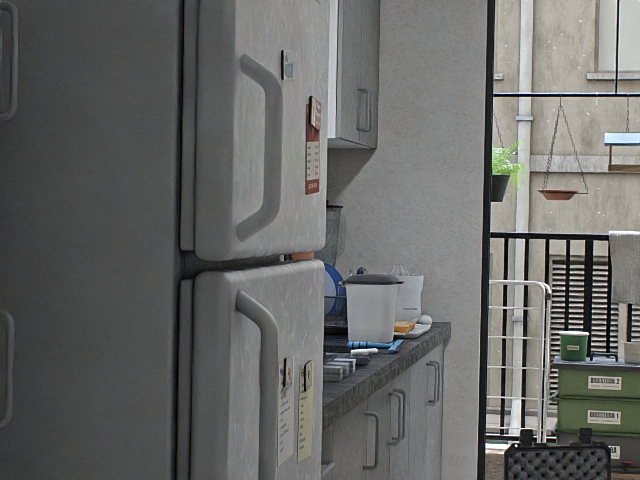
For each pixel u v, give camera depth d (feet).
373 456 11.012
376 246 15.827
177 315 5.649
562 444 19.614
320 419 7.387
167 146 5.578
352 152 15.868
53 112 5.679
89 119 5.646
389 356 11.724
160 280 5.594
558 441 19.636
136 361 5.621
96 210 5.646
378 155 15.806
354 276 12.862
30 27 5.694
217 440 5.558
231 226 5.566
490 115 15.613
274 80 5.605
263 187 6.050
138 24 5.596
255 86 5.873
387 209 15.794
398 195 15.765
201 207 5.556
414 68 15.703
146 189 5.600
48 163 5.687
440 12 15.631
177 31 5.572
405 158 15.741
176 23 5.568
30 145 5.702
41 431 5.712
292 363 6.624
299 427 6.869
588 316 20.915
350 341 12.911
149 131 5.593
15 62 5.226
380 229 15.814
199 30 5.561
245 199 5.754
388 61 15.764
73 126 5.661
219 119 5.531
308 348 7.046
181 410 5.625
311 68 6.961
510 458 15.976
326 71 7.329
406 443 12.848
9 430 5.742
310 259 7.269
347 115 13.948
